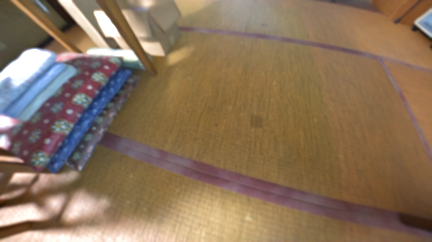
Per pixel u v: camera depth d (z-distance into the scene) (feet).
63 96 1.084
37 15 1.282
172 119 1.518
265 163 1.209
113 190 1.157
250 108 1.528
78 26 3.232
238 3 3.142
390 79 1.652
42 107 1.019
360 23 2.512
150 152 1.324
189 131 1.428
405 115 1.339
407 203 0.909
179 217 1.032
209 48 2.181
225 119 1.476
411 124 1.274
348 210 0.956
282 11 2.812
